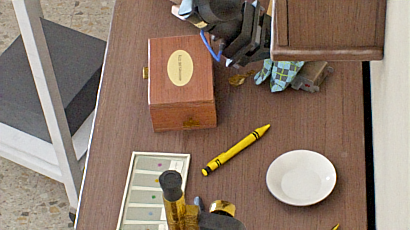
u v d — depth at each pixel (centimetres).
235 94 186.8
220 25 177.4
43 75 227.2
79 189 257.6
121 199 174.1
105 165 178.9
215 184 174.5
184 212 139.2
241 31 176.6
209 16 172.0
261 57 182.5
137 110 186.2
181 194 137.0
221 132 181.5
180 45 185.7
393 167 127.2
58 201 276.0
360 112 182.0
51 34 269.5
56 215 273.2
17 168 284.1
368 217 197.4
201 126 182.0
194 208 139.5
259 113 183.6
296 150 174.6
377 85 164.4
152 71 182.2
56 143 244.8
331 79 187.3
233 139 180.3
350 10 141.3
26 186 280.0
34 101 255.2
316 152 174.1
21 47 267.3
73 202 260.9
